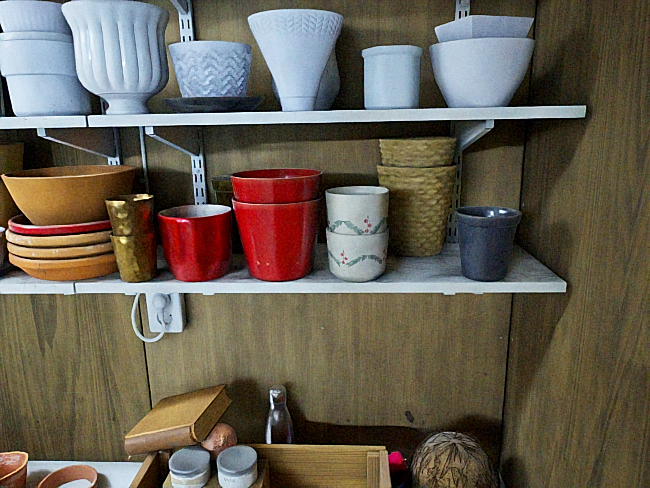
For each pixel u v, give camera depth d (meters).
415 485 1.056
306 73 0.774
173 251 0.862
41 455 1.348
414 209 0.967
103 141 1.056
